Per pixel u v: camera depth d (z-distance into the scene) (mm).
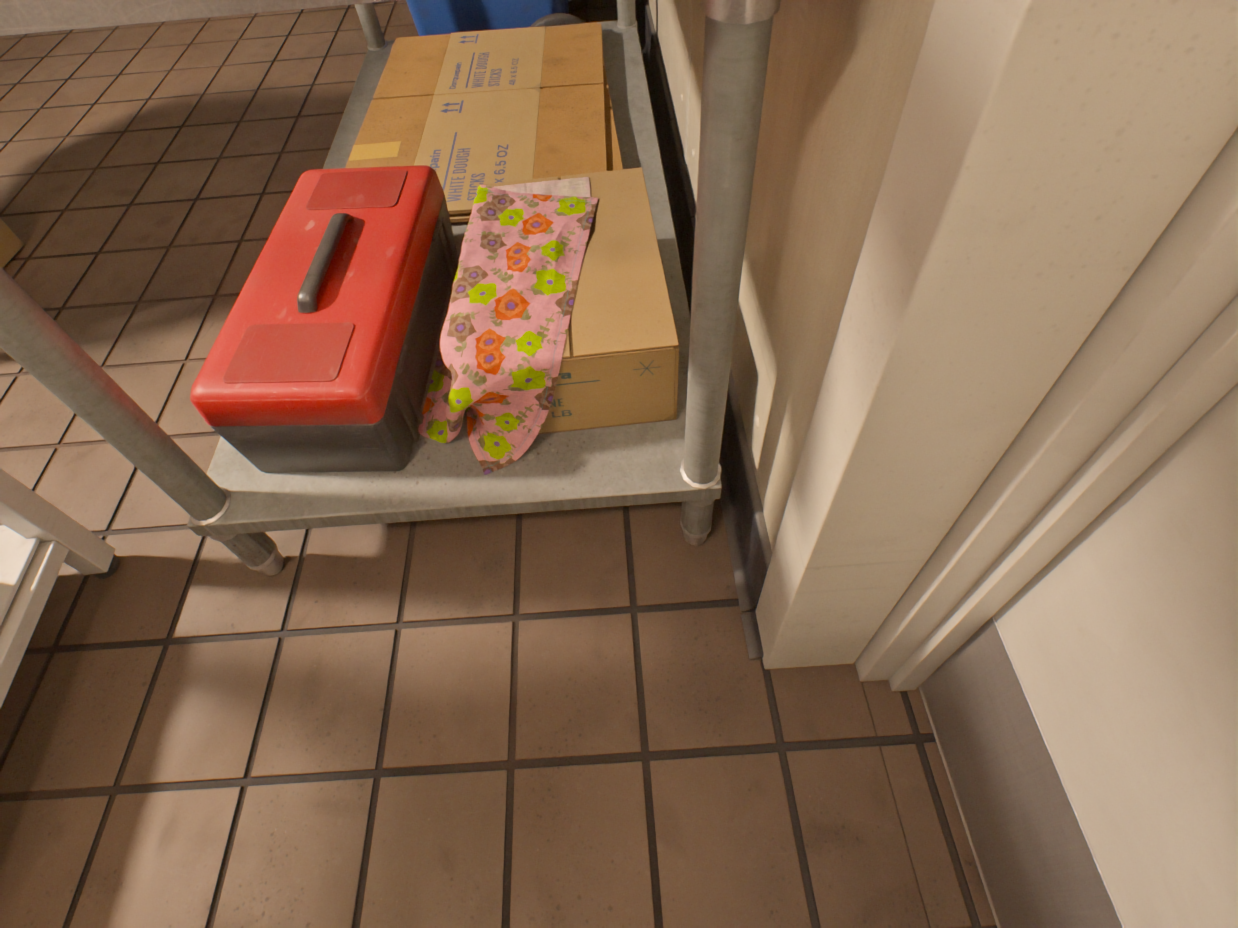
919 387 407
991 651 635
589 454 848
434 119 1332
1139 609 446
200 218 1543
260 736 837
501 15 1708
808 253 566
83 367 628
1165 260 324
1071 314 363
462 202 1149
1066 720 533
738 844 732
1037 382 408
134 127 1834
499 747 808
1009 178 294
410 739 820
